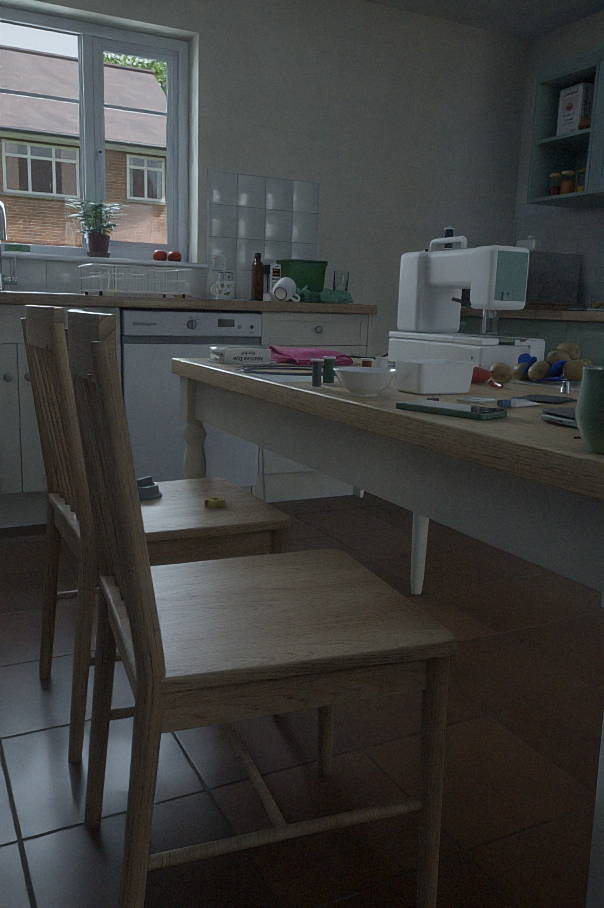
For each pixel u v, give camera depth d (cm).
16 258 328.1
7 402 286.8
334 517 330.5
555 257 388.3
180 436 318.3
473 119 422.2
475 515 100.2
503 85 427.0
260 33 360.4
